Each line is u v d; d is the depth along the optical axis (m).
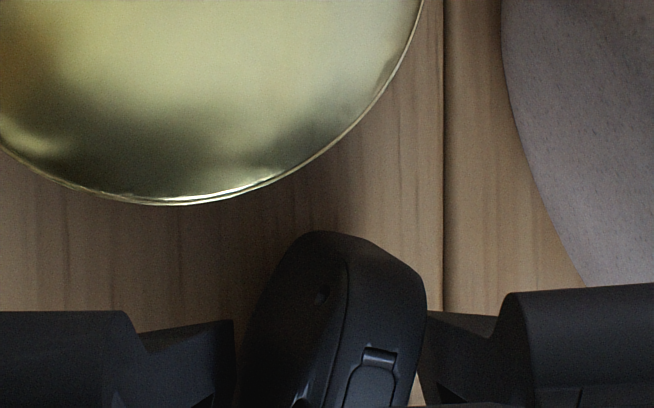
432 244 0.231
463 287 0.233
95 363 0.138
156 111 0.184
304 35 0.187
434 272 0.232
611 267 0.202
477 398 0.166
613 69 0.171
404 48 0.192
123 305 0.221
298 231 0.226
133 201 0.187
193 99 0.185
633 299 0.141
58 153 0.183
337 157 0.226
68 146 0.183
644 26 0.163
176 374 0.171
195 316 0.224
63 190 0.217
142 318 0.222
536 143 0.214
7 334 0.140
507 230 0.234
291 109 0.188
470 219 0.232
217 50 0.184
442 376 0.190
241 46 0.185
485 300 0.234
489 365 0.158
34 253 0.217
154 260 0.222
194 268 0.223
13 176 0.215
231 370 0.210
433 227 0.231
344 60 0.189
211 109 0.186
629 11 0.164
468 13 0.227
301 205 0.225
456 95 0.229
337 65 0.189
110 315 0.142
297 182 0.225
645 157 0.173
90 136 0.183
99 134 0.183
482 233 0.233
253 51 0.185
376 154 0.227
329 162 0.226
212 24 0.183
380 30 0.190
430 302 0.232
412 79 0.227
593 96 0.182
